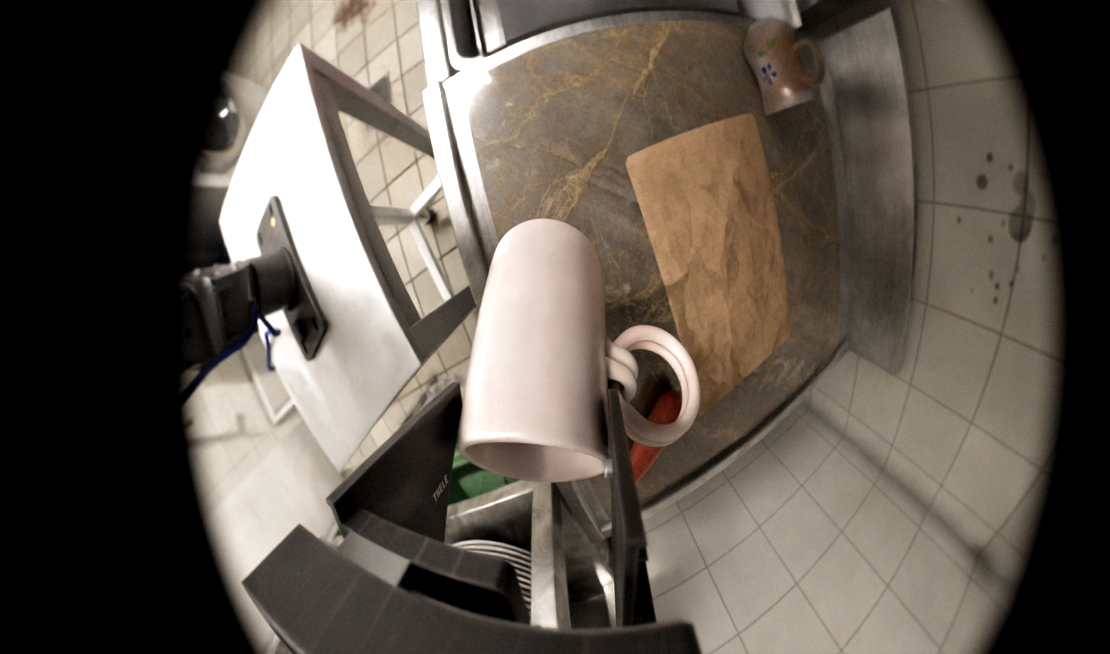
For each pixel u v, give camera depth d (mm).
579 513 333
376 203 764
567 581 421
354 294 183
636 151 247
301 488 591
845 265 388
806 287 360
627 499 55
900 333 296
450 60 175
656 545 540
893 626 153
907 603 159
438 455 82
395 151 740
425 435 75
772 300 341
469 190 214
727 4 318
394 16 525
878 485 358
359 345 197
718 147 265
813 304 376
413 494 62
